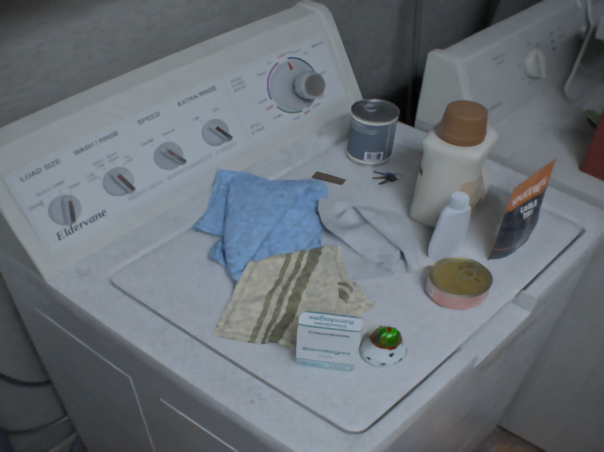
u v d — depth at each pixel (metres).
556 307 1.339
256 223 1.092
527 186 1.036
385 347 0.942
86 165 1.070
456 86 1.280
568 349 1.521
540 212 1.210
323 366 0.955
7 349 1.381
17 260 1.079
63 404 1.635
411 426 1.000
